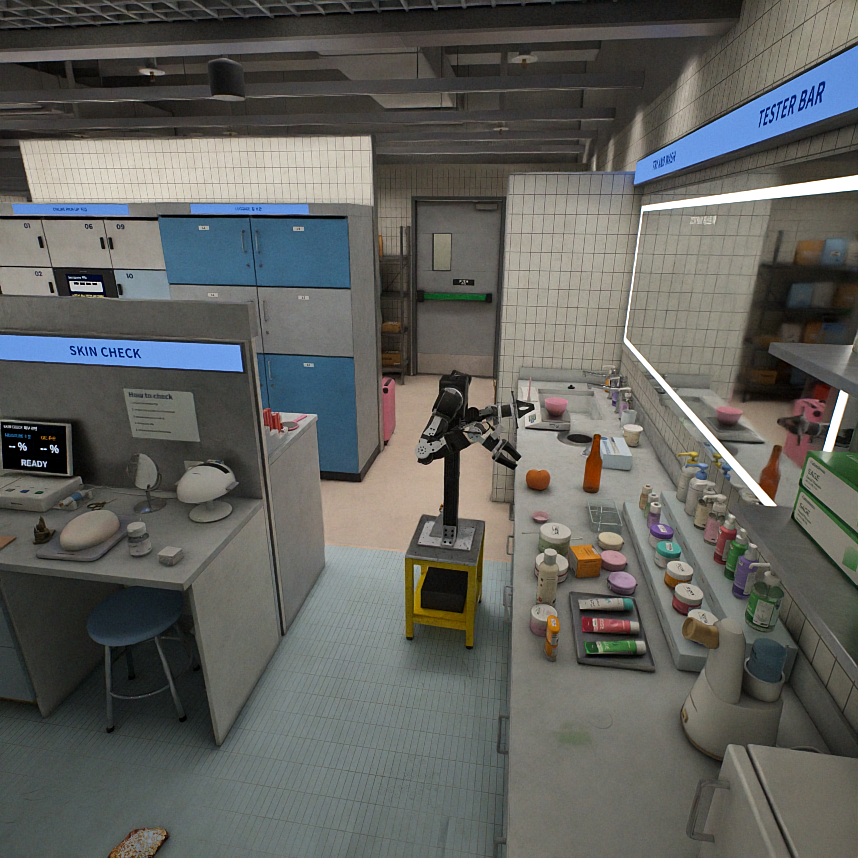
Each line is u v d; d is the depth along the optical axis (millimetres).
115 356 2094
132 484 2324
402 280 6098
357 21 1927
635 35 1896
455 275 6479
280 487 2410
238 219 3482
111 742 2033
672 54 2576
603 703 1133
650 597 1455
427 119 4397
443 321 6695
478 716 2153
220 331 2068
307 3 1829
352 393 3783
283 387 3849
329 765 1954
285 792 1860
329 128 7365
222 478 2046
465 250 6362
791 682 1180
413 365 6891
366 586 2915
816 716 1081
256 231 3461
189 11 1950
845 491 801
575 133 5196
